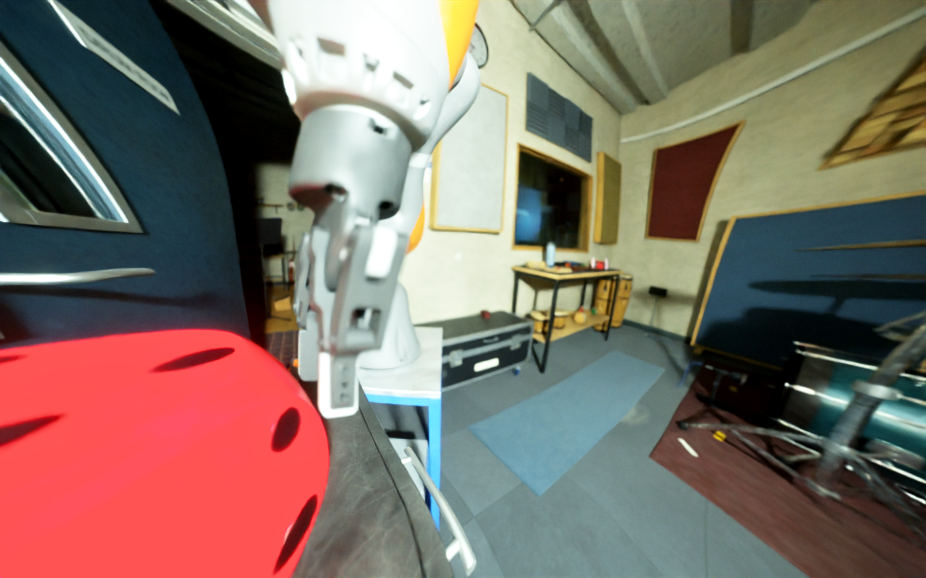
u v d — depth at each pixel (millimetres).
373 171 125
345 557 151
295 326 2682
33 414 87
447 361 1580
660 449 1185
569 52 2102
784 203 2131
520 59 1909
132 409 84
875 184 1956
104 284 510
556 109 2257
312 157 113
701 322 2393
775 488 1117
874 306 1850
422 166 560
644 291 3127
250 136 3812
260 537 111
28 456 74
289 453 120
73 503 68
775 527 983
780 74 2199
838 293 1901
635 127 2948
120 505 71
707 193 2378
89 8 709
